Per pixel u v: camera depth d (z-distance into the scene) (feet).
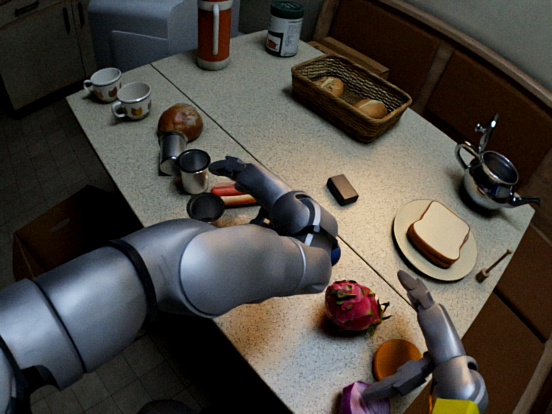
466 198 2.384
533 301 2.959
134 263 0.637
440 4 3.658
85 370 0.541
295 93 2.802
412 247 2.029
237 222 2.037
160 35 3.241
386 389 1.194
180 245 0.750
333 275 1.890
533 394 2.443
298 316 1.723
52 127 5.879
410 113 2.982
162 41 3.276
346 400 1.332
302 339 1.649
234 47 3.364
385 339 1.683
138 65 3.634
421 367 1.166
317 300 1.789
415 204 2.228
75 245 4.181
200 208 1.922
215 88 2.852
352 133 2.615
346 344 1.652
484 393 0.911
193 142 2.410
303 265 1.040
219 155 2.356
